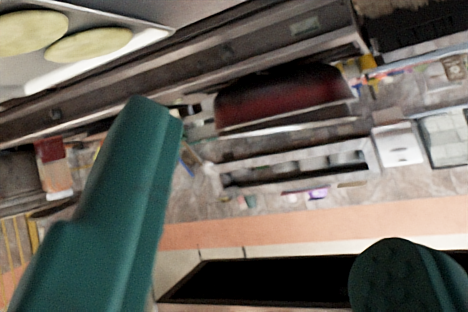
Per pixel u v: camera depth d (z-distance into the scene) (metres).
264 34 1.434
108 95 1.844
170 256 4.757
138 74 1.747
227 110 1.777
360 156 3.558
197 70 1.585
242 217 4.194
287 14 1.371
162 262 4.822
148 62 1.666
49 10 0.357
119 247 0.050
